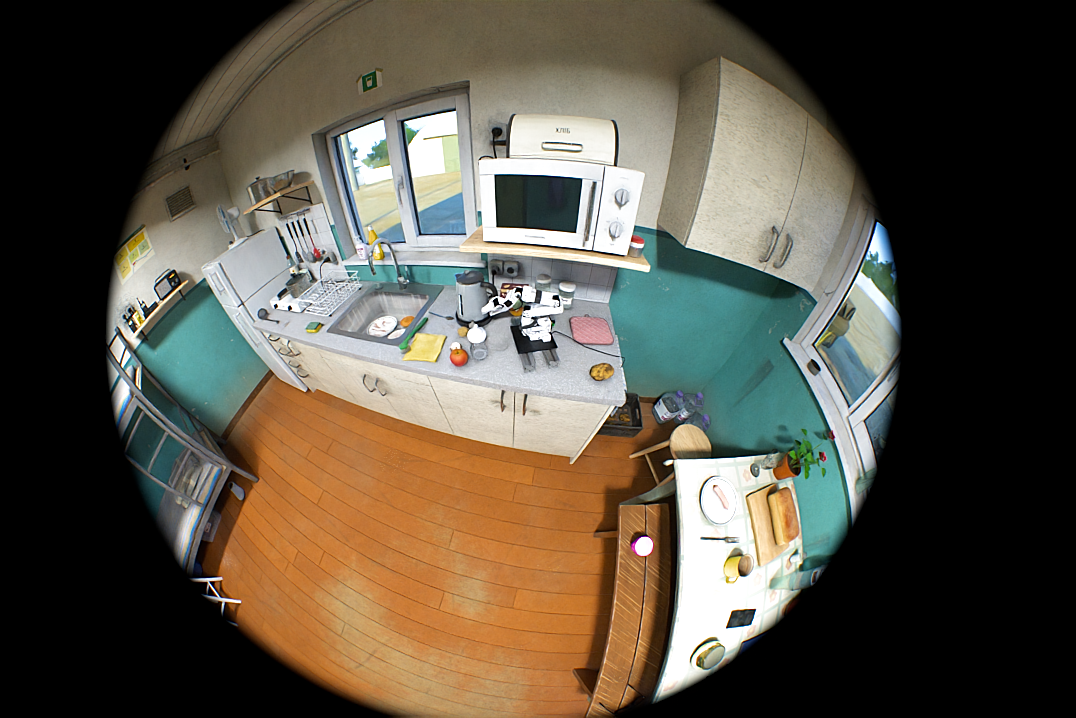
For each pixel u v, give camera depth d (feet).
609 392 2.541
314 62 1.491
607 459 4.571
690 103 1.333
